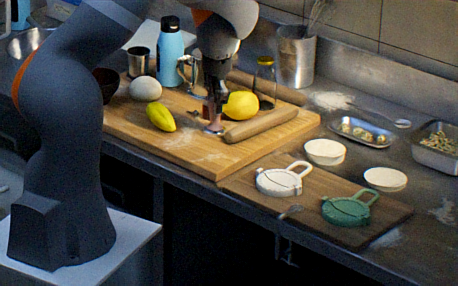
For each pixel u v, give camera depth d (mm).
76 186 2870
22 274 2899
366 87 3589
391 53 3521
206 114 3415
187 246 3649
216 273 3796
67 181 2856
